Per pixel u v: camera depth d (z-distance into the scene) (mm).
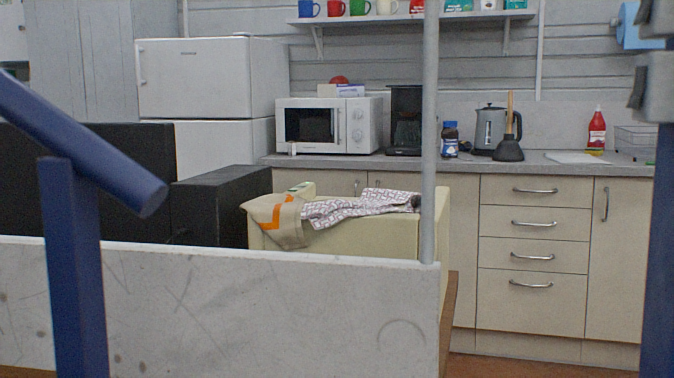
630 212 2387
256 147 2751
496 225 2525
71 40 2996
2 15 3421
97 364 645
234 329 899
